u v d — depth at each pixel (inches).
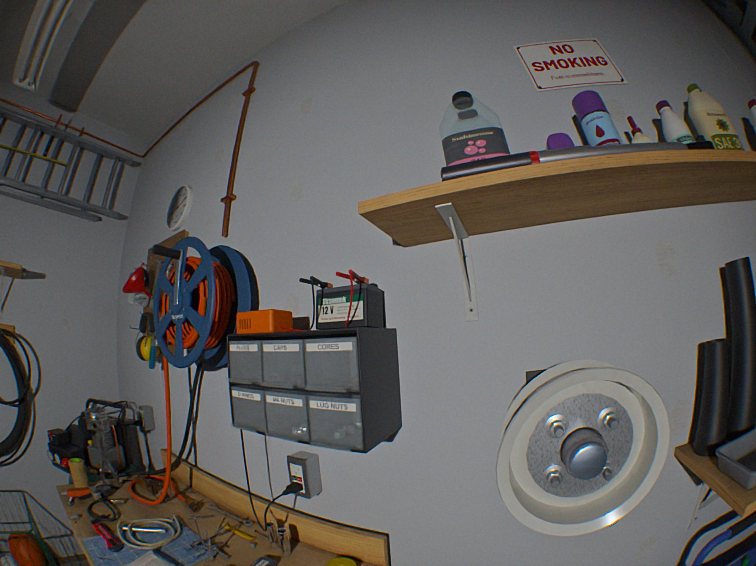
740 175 8.29
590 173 12.25
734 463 5.27
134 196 56.12
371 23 30.82
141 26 27.34
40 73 15.68
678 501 10.61
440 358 21.67
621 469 10.00
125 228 54.88
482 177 14.31
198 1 27.60
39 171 31.89
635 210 16.28
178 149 47.41
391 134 26.39
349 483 23.03
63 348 37.39
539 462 12.10
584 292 17.89
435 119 24.63
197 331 24.82
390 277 24.33
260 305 30.07
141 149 58.03
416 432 21.47
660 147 10.46
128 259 51.10
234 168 35.62
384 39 29.19
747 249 10.95
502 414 19.03
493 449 18.79
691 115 11.96
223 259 30.96
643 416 10.39
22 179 27.88
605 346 16.67
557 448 11.86
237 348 22.15
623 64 17.00
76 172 41.33
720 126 9.66
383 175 26.05
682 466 11.49
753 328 8.47
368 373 18.25
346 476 23.26
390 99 27.14
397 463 21.63
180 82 44.28
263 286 30.25
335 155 28.82
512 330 19.78
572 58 19.35
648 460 8.80
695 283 13.71
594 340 17.11
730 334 11.43
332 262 26.92
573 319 18.00
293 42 37.48
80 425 28.30
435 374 21.63
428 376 21.83
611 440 10.66
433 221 18.84
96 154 45.81
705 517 8.16
